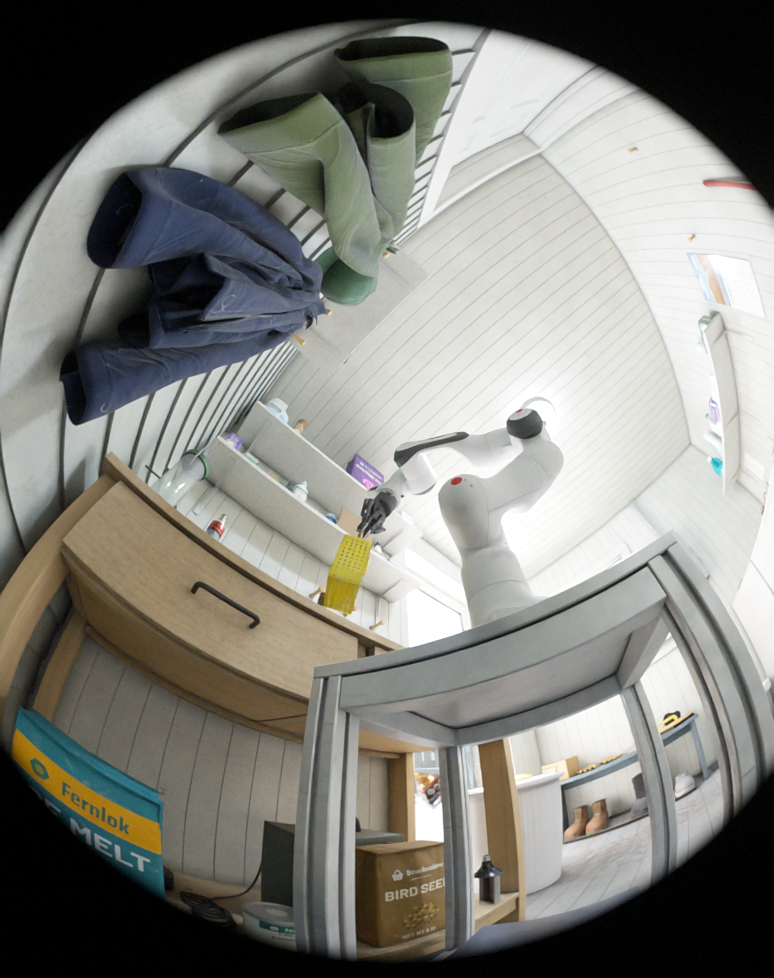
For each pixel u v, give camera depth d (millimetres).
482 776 536
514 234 1088
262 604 412
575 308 1290
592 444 1765
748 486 1037
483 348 1465
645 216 598
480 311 1353
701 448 1566
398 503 988
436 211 942
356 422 1702
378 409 1662
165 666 398
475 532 544
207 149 88
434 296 1317
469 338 1438
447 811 289
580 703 348
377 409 1662
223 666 313
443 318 1382
